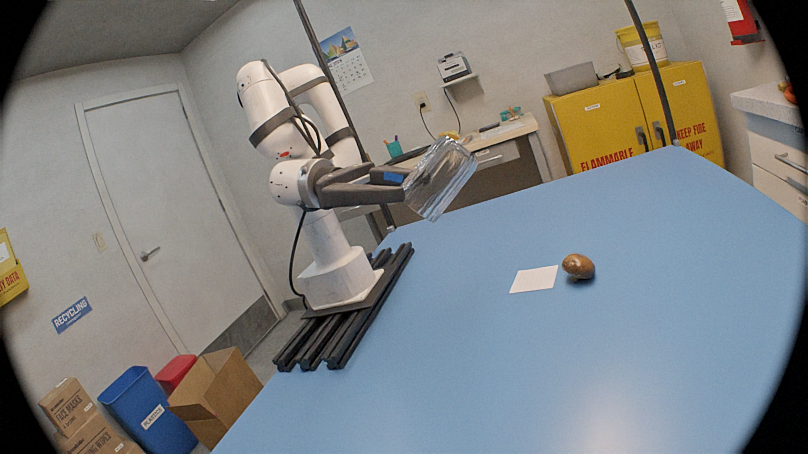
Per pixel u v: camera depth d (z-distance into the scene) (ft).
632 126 4.745
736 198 1.605
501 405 1.256
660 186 2.319
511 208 3.296
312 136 2.123
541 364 1.372
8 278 3.104
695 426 0.700
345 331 2.148
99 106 5.757
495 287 2.135
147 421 4.401
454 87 6.851
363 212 6.089
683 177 2.250
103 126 5.872
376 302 2.480
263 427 1.606
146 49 6.825
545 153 6.794
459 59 5.861
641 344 1.171
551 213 2.801
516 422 1.141
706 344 0.953
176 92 8.042
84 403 3.475
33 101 4.084
